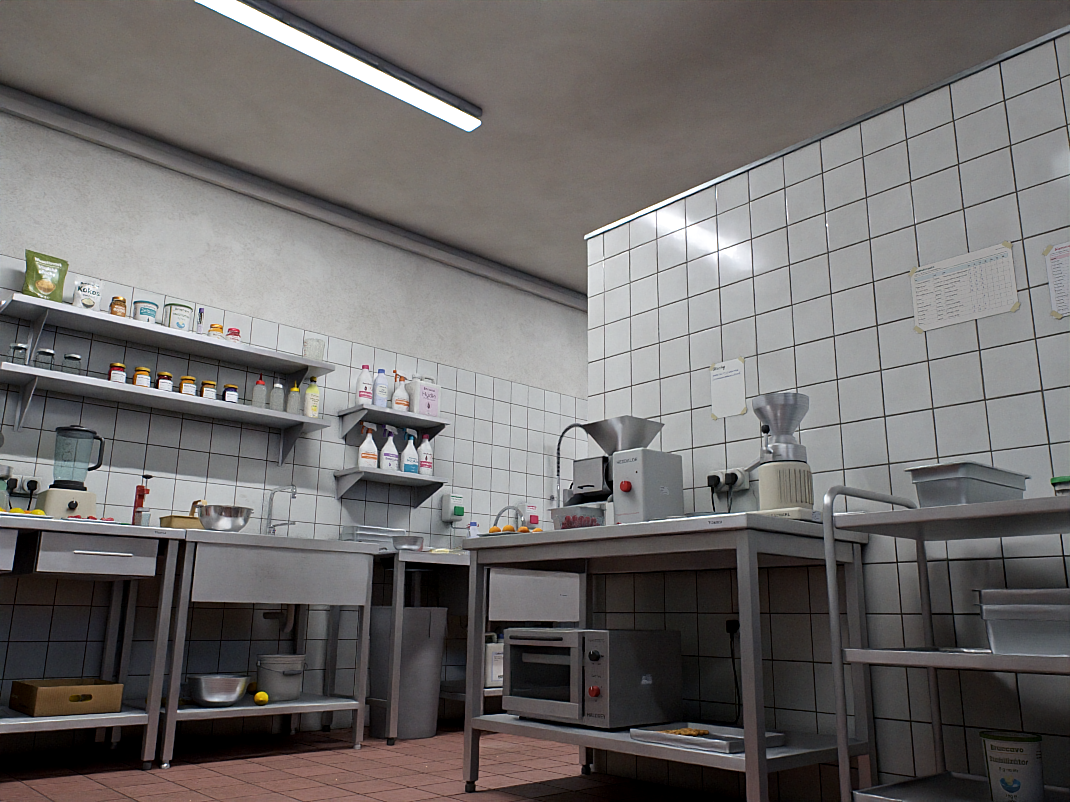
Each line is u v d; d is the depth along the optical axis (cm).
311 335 477.8
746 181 326.5
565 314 620.5
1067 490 190.9
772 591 288.7
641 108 404.5
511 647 297.1
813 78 380.4
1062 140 244.7
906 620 254.2
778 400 265.1
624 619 334.3
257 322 457.3
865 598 264.6
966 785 217.7
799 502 258.2
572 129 422.6
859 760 250.7
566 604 479.6
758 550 229.5
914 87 385.8
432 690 426.9
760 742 215.2
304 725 437.7
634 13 341.2
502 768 338.4
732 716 291.8
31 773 314.4
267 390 454.7
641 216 365.2
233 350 422.9
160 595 339.3
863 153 291.4
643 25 348.0
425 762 350.4
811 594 278.0
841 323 286.6
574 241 547.9
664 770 308.5
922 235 270.9
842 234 292.0
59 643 370.4
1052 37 250.7
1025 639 194.6
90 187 411.5
